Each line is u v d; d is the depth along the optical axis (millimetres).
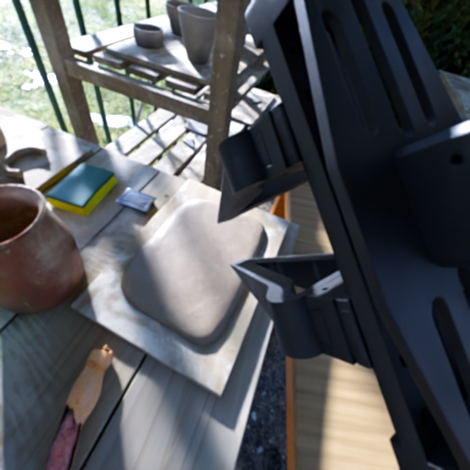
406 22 81
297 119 74
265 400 964
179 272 323
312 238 483
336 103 55
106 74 557
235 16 393
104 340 277
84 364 260
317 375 330
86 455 219
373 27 71
